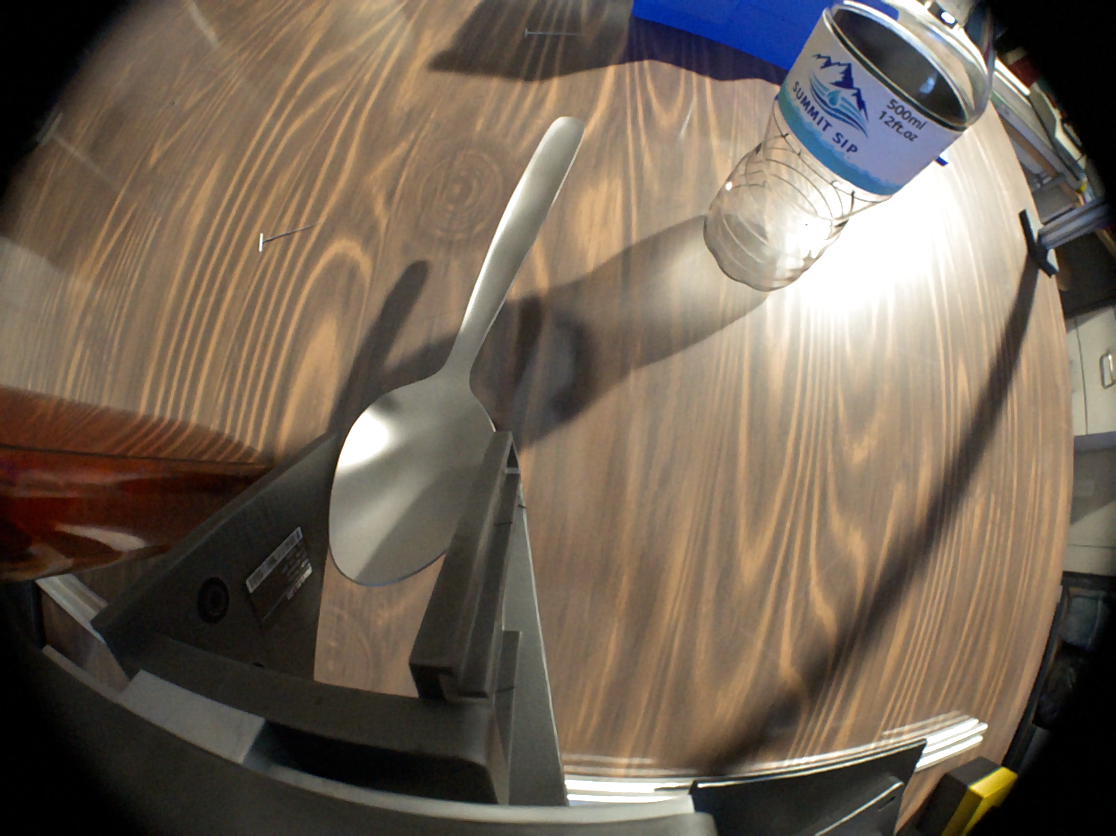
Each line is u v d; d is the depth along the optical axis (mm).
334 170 213
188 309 198
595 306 207
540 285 208
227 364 196
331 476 103
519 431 198
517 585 92
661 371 205
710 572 193
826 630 191
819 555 196
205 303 199
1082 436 725
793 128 111
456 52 229
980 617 194
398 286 205
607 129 223
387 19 234
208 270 202
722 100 232
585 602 189
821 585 194
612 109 225
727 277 213
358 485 106
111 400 188
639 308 208
